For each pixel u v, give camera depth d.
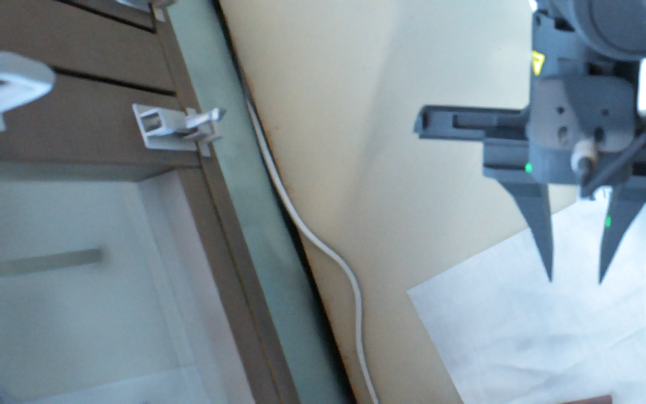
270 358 0.882
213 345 0.821
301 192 1.083
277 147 1.085
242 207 0.978
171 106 0.863
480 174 1.086
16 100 0.574
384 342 1.075
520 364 1.073
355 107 1.089
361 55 1.092
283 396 0.880
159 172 0.826
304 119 1.087
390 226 1.082
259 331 0.879
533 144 0.561
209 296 0.824
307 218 1.081
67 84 0.693
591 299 1.077
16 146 0.603
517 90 1.091
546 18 0.626
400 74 1.091
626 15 0.557
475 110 0.663
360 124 1.088
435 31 1.094
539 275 1.078
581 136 0.564
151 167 0.788
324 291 1.077
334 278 1.078
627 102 0.580
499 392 1.072
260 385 0.840
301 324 1.027
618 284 1.079
